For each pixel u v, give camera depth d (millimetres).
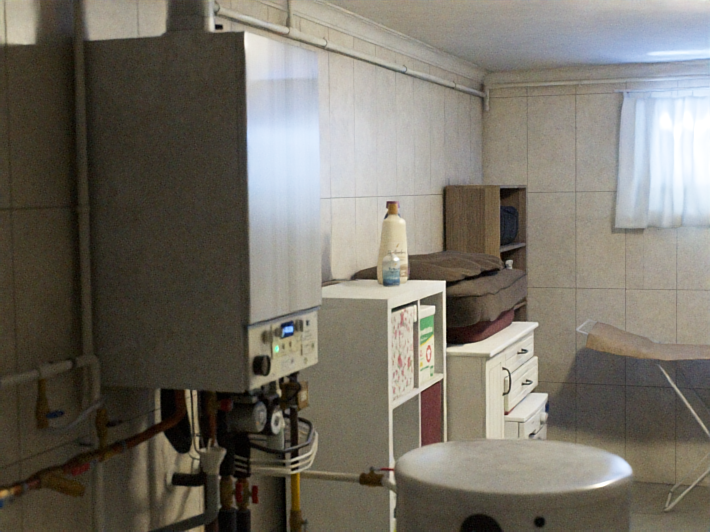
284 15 4191
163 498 3368
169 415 3063
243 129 2765
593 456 2924
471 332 4812
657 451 7001
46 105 2794
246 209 2777
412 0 4406
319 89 4533
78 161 2877
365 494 3941
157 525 3336
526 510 2592
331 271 4682
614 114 6947
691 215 6706
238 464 3233
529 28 5230
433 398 4452
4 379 2536
